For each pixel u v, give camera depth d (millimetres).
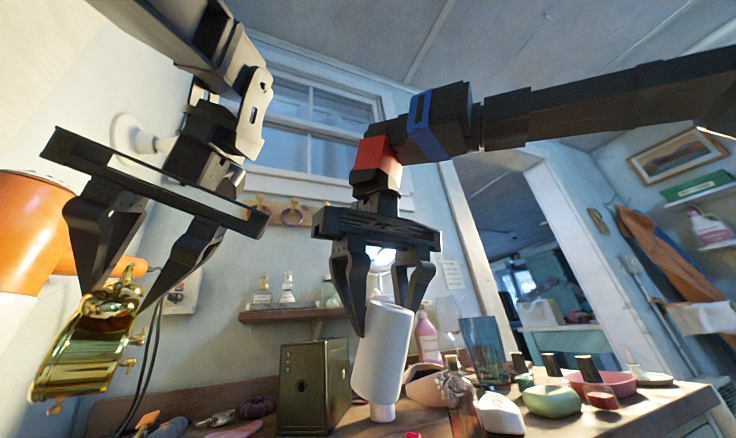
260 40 1106
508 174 2368
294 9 1032
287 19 1063
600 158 2064
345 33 1131
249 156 209
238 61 169
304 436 337
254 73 179
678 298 1512
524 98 180
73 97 358
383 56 1241
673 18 1182
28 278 213
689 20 1203
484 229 3769
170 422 339
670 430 324
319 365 371
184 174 179
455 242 986
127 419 364
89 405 434
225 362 534
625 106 157
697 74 133
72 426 412
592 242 1408
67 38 318
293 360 383
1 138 253
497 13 1107
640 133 1847
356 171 249
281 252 695
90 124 394
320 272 712
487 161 1665
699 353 1305
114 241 181
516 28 1172
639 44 1286
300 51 1174
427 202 1034
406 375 518
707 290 1310
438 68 1324
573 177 1771
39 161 315
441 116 191
